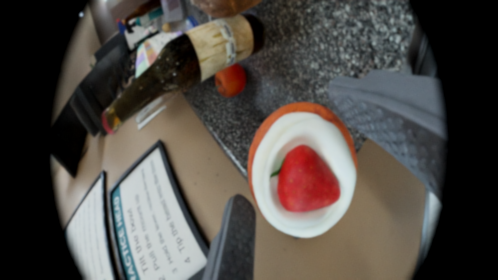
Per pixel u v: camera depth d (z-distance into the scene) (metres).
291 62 0.164
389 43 0.056
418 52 0.228
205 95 0.345
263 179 0.067
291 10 0.119
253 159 0.083
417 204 0.140
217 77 0.238
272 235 0.189
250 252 0.061
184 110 0.358
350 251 0.151
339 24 0.088
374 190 0.197
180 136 0.307
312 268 0.152
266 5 0.138
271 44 0.172
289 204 0.054
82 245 0.118
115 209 0.198
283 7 0.123
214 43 0.130
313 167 0.051
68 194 0.196
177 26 0.427
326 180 0.052
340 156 0.053
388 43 0.057
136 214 0.198
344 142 0.056
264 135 0.079
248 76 0.256
